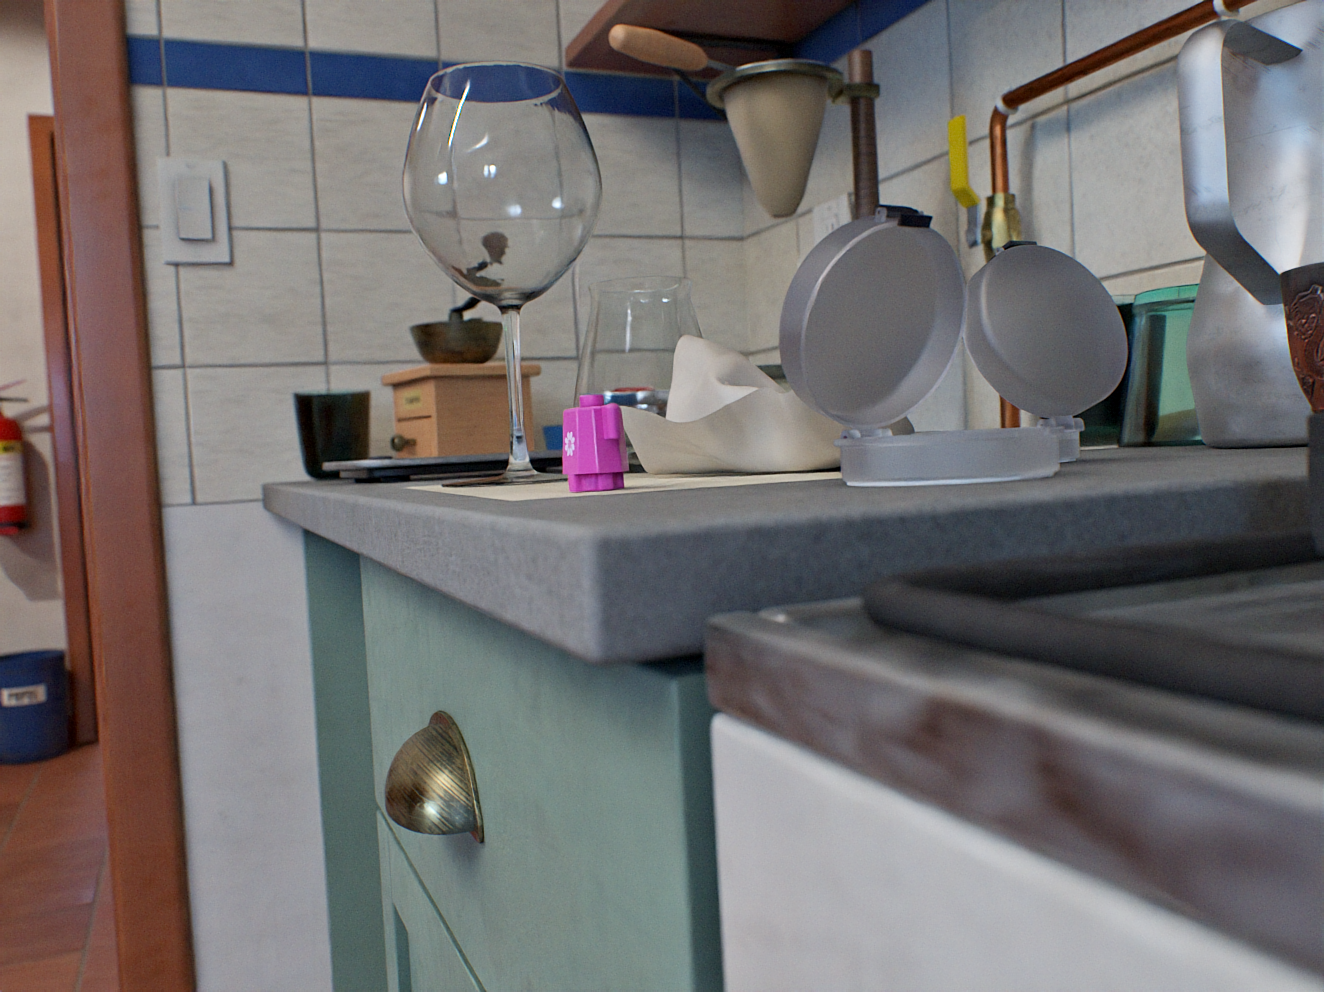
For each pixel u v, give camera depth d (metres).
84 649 3.974
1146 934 0.130
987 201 0.972
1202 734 0.128
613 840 0.291
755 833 0.222
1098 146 0.916
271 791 1.279
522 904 0.383
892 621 0.200
